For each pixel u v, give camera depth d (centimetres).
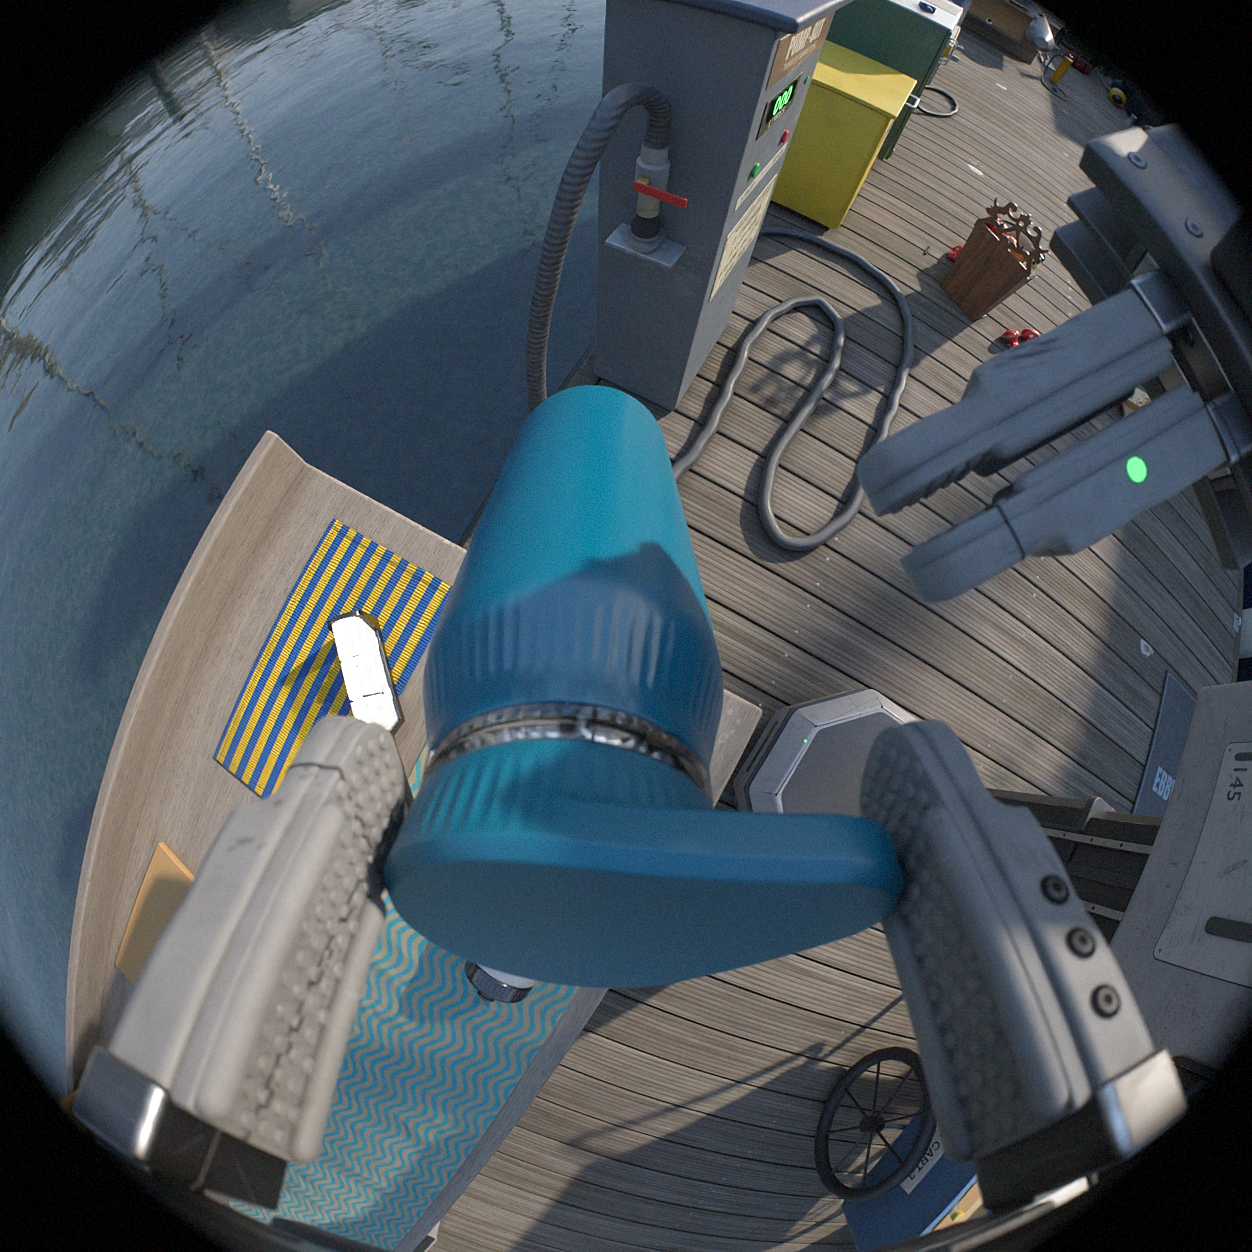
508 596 11.3
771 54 47.8
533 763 8.4
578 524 13.3
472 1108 48.9
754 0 39.8
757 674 145.3
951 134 201.3
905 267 173.7
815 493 154.4
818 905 7.4
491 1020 51.3
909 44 111.4
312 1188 43.2
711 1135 122.3
